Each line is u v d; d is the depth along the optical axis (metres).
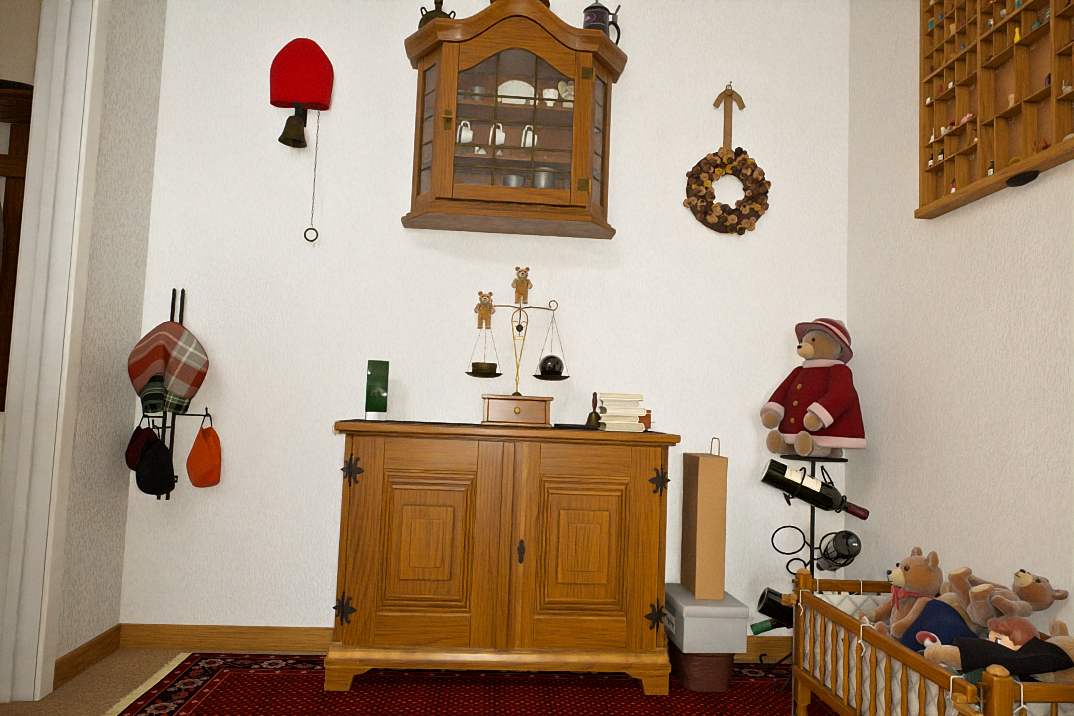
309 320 2.310
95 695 1.844
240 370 2.284
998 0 1.701
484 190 2.168
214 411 2.271
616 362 2.370
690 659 2.020
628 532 1.993
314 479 2.278
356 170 2.352
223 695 1.864
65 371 1.852
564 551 1.958
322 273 2.322
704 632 2.004
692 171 2.394
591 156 2.236
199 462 2.156
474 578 1.953
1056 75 1.510
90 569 2.035
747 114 2.458
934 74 1.926
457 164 2.175
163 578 2.227
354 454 1.952
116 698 1.830
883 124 2.256
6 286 2.667
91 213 1.934
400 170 2.362
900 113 2.163
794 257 2.436
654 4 2.461
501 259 2.366
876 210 2.275
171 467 2.100
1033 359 1.592
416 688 1.961
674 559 2.341
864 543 2.258
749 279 2.420
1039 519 1.555
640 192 2.414
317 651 2.232
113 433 2.128
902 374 2.092
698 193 2.379
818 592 1.859
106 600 2.130
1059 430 1.511
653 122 2.433
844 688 1.572
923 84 1.976
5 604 1.794
